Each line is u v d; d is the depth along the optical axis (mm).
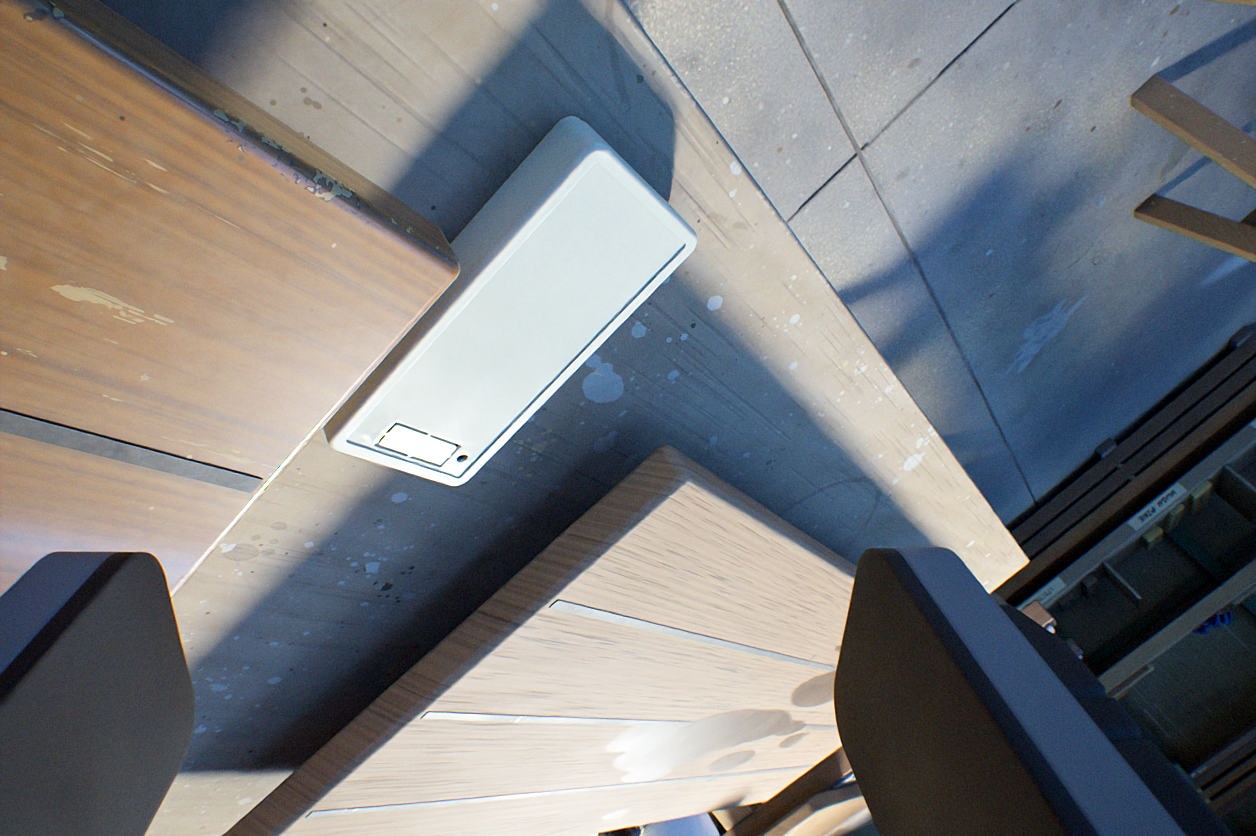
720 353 257
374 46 139
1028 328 2161
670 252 192
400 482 225
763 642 370
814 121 1225
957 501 491
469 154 164
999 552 643
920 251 1629
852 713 71
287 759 305
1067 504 3421
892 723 63
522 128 166
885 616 65
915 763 59
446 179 165
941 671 55
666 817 547
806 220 1383
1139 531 3191
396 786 279
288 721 286
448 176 165
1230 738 3039
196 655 233
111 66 91
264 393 134
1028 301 2045
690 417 275
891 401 344
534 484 257
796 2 1054
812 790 1371
